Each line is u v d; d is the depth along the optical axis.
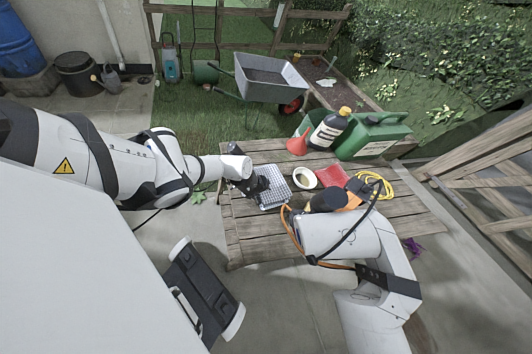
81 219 0.058
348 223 0.232
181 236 1.309
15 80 1.997
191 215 1.410
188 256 1.013
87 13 2.032
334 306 1.113
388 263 0.205
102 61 2.464
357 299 0.216
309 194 0.733
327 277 1.208
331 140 0.821
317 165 0.831
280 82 1.879
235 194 0.712
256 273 1.196
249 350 0.972
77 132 0.166
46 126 0.141
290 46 2.669
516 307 1.171
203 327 0.894
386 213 0.702
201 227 1.358
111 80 2.180
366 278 0.233
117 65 2.531
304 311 1.089
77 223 0.056
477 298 1.188
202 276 1.007
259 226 0.640
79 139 0.165
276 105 2.401
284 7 1.944
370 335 0.190
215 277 1.009
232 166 0.462
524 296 1.212
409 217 0.698
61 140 0.148
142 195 0.239
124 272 0.054
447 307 1.147
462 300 1.176
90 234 0.056
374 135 0.703
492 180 1.312
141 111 2.153
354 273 1.233
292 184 0.758
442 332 1.070
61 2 1.928
